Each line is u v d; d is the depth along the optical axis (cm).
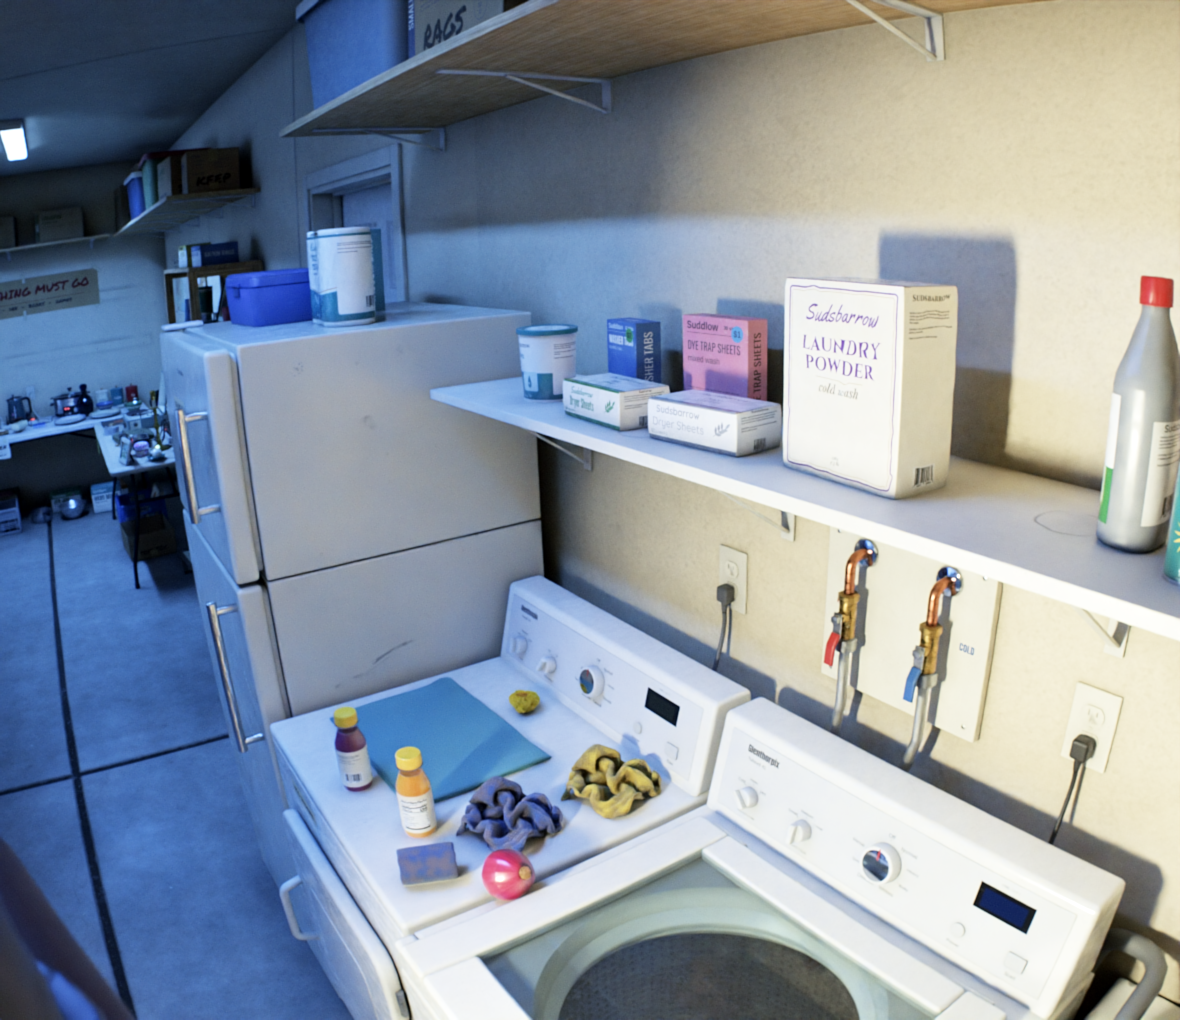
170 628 422.0
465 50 125.7
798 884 118.0
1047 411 101.7
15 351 605.4
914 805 112.0
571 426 135.9
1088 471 98.4
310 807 150.4
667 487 168.2
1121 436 75.6
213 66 352.4
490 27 113.7
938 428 96.7
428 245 234.5
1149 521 75.6
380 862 127.7
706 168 142.2
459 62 134.7
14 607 441.4
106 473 674.7
